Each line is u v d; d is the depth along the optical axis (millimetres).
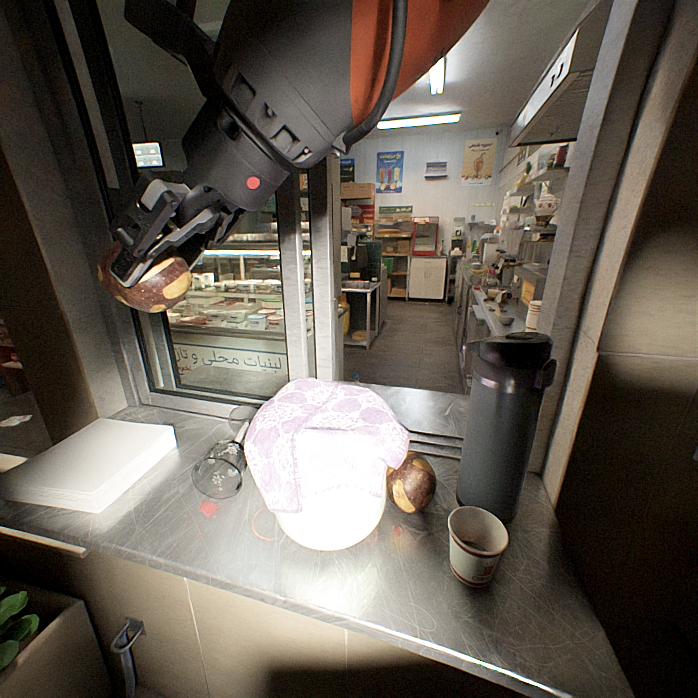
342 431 339
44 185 565
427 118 4844
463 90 4017
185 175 249
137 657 1001
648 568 456
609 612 498
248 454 365
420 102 4359
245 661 843
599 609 499
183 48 237
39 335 642
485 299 2097
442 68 3369
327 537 365
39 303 611
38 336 644
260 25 197
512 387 360
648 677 514
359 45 197
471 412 410
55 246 585
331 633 707
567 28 2919
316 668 766
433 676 658
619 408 396
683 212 323
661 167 316
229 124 236
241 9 201
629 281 351
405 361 3538
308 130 230
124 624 957
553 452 484
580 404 413
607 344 376
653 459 405
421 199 6180
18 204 545
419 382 3055
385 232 6306
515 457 389
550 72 1395
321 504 351
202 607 817
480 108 4622
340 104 222
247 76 209
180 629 882
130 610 921
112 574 883
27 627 836
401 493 429
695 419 379
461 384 3005
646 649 499
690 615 462
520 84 3914
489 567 346
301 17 190
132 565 841
